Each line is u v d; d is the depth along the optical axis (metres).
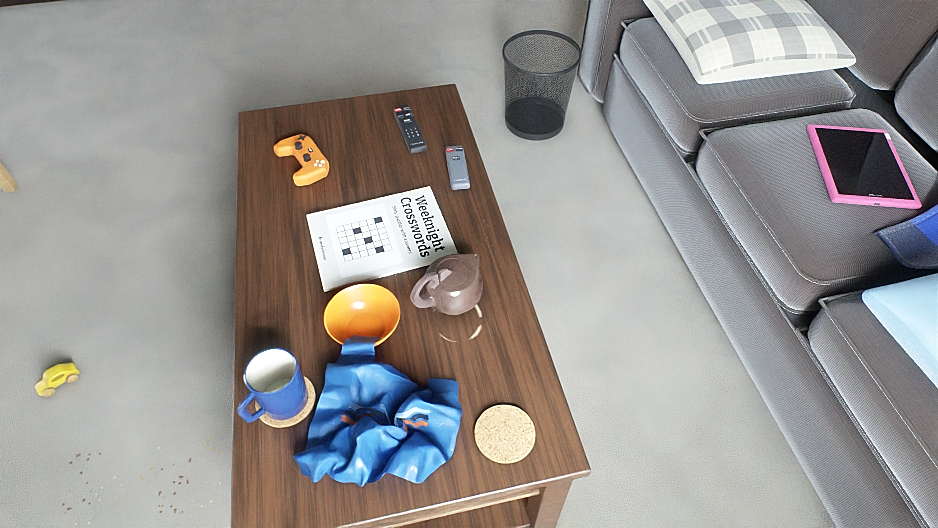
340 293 1.128
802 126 1.524
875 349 1.133
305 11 2.730
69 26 2.650
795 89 1.617
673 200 1.749
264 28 2.642
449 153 1.424
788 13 1.603
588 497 1.402
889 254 1.272
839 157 1.423
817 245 1.277
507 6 2.758
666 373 1.601
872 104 1.828
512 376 1.081
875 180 1.373
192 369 1.607
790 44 1.554
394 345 1.120
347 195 1.362
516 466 0.980
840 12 1.684
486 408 1.043
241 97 2.337
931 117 1.465
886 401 1.095
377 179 1.394
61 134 2.200
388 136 1.488
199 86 2.381
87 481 1.423
